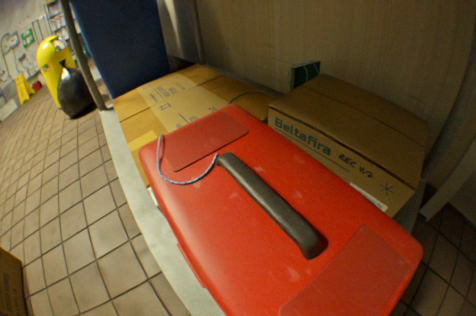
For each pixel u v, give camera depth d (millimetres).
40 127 1315
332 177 222
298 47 624
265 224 191
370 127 311
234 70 999
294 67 478
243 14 730
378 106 359
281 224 172
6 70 2120
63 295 360
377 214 174
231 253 171
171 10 1174
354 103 373
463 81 187
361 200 191
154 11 806
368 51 430
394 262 127
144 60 934
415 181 211
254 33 748
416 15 253
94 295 391
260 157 261
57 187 740
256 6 654
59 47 1192
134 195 448
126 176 498
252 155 265
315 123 334
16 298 229
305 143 367
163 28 1427
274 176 235
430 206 407
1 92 2209
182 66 1475
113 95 931
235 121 322
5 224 529
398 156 252
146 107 697
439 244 351
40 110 1699
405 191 223
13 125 1649
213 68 1005
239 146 280
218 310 252
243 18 744
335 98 392
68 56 1335
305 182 223
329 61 557
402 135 285
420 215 449
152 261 499
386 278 119
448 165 329
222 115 338
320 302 122
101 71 817
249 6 679
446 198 344
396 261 127
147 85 861
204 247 178
